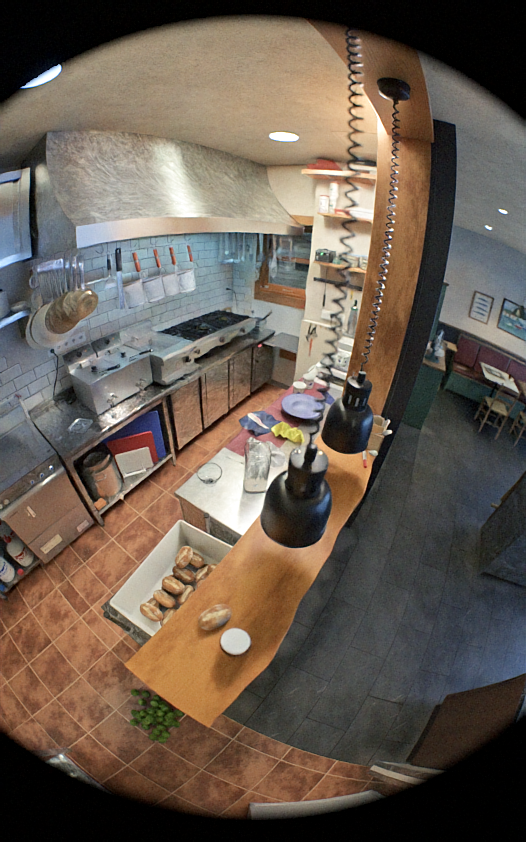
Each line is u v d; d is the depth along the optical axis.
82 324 2.058
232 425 3.295
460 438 3.255
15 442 1.597
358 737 0.820
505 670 0.867
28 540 1.475
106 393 1.937
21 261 1.350
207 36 0.228
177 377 2.335
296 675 1.270
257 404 3.661
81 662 1.142
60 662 1.085
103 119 0.748
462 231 3.107
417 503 2.423
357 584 1.812
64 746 0.500
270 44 0.290
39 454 1.538
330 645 1.437
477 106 0.279
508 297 3.156
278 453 1.621
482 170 0.856
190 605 0.731
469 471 2.751
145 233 1.167
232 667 0.578
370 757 0.652
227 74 0.517
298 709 1.061
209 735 0.884
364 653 1.359
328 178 1.893
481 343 3.805
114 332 2.274
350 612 1.631
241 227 1.731
